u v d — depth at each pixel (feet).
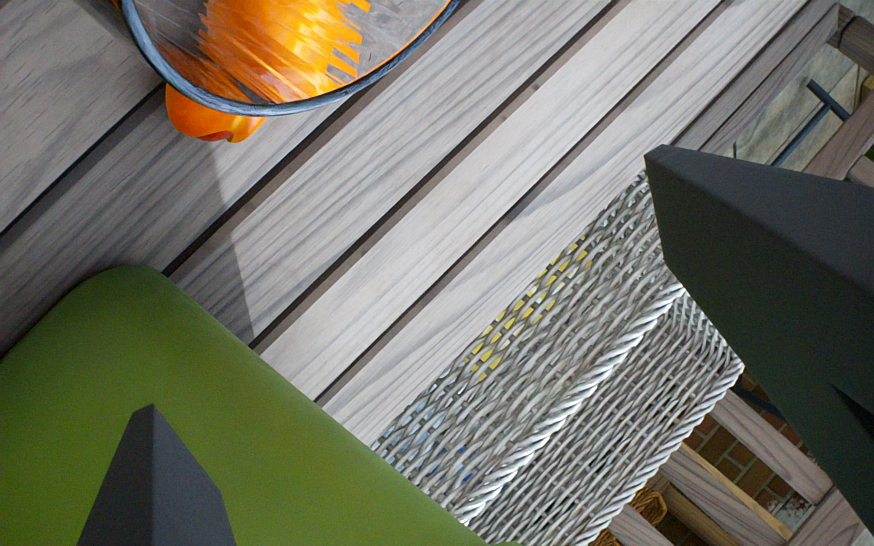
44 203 1.210
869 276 0.171
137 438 0.212
